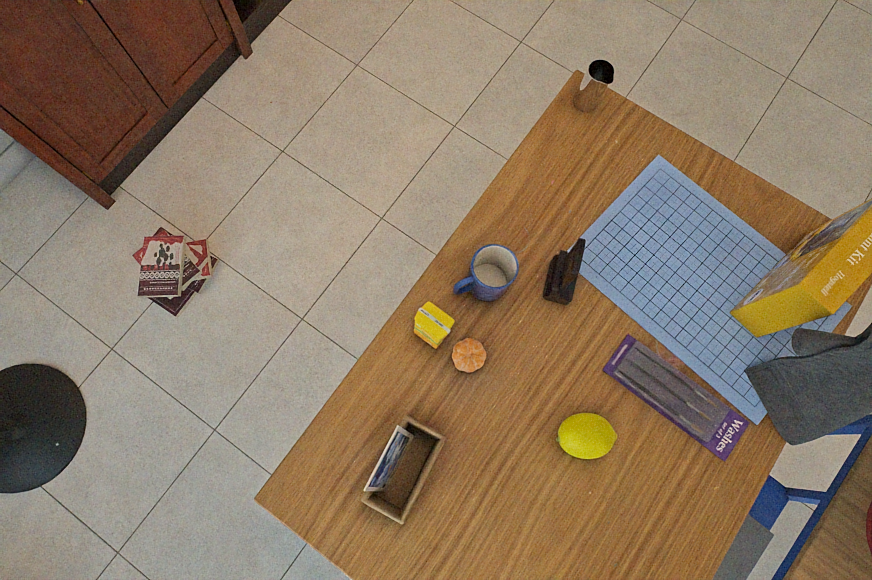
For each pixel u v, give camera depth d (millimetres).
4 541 1620
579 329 989
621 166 1066
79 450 1682
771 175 1891
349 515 915
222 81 1992
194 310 1786
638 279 1007
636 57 2007
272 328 1770
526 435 944
